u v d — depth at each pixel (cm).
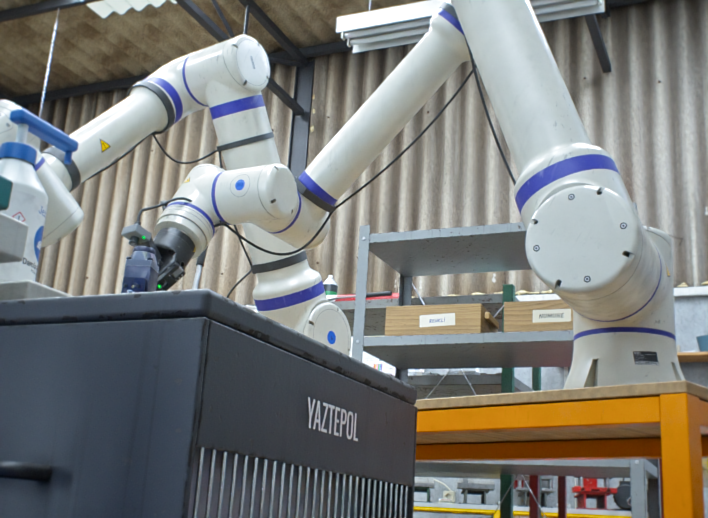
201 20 627.4
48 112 893.1
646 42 669.0
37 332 62.1
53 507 57.4
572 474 269.1
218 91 188.9
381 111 167.9
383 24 428.3
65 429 58.8
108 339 59.5
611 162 131.3
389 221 708.2
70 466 57.8
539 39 142.0
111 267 803.9
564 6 400.1
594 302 125.8
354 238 716.6
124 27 762.8
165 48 789.4
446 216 686.3
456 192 693.6
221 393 58.2
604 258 121.1
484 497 529.8
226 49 186.1
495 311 320.6
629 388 116.6
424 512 591.7
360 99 753.6
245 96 189.5
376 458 81.2
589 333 140.2
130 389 57.7
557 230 125.4
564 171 128.2
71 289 810.9
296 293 193.5
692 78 645.1
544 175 129.4
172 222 159.5
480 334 260.7
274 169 159.3
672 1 669.7
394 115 168.2
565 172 128.1
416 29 427.3
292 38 769.6
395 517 84.8
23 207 103.2
